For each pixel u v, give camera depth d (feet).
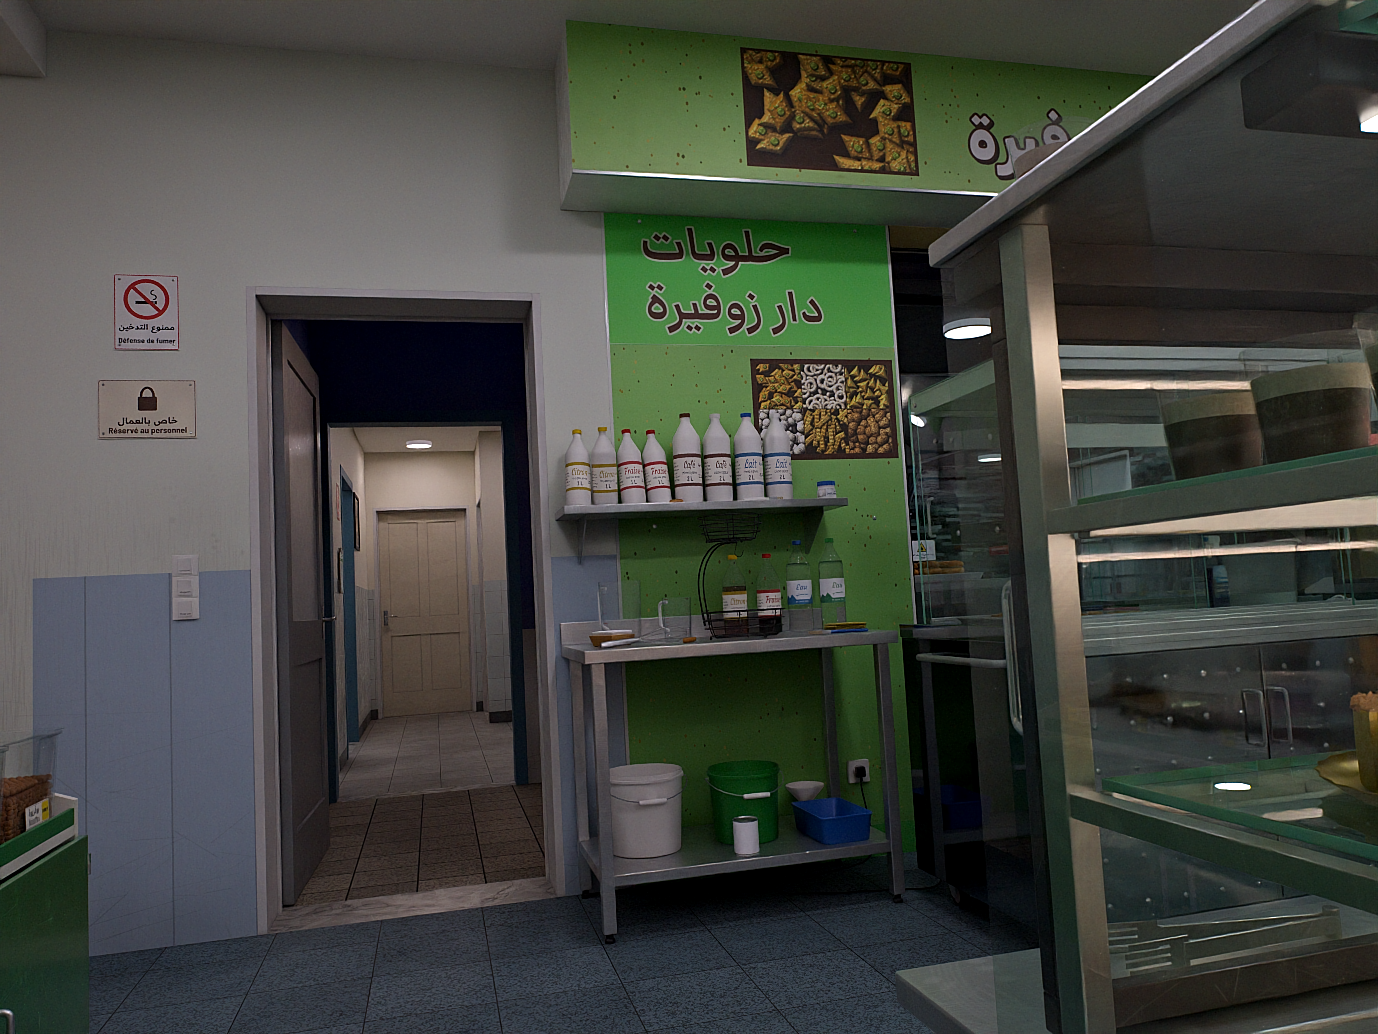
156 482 11.006
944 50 12.619
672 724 12.195
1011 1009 2.774
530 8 11.261
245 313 11.401
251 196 11.535
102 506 10.850
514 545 19.714
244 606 11.114
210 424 11.200
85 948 6.835
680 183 11.847
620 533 12.252
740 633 11.417
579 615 12.037
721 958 9.392
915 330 16.331
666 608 11.691
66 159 11.078
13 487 10.652
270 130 11.656
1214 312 2.858
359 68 11.981
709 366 12.740
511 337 20.100
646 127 11.639
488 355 19.951
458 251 12.077
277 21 11.239
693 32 11.899
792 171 12.056
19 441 10.706
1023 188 2.307
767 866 10.420
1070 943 2.333
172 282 11.224
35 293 10.877
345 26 11.407
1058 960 2.381
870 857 12.663
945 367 19.213
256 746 11.013
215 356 11.279
